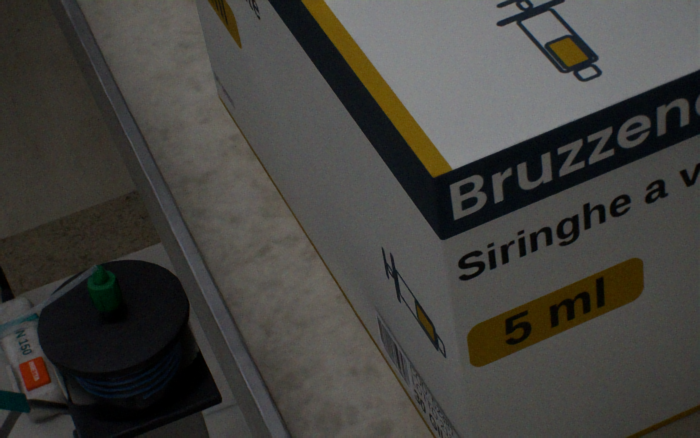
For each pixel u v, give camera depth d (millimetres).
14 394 969
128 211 2752
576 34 409
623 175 405
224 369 529
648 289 434
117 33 637
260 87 524
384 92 403
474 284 407
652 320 443
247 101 553
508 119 390
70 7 625
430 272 413
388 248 445
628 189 408
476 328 416
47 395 1234
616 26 409
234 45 537
